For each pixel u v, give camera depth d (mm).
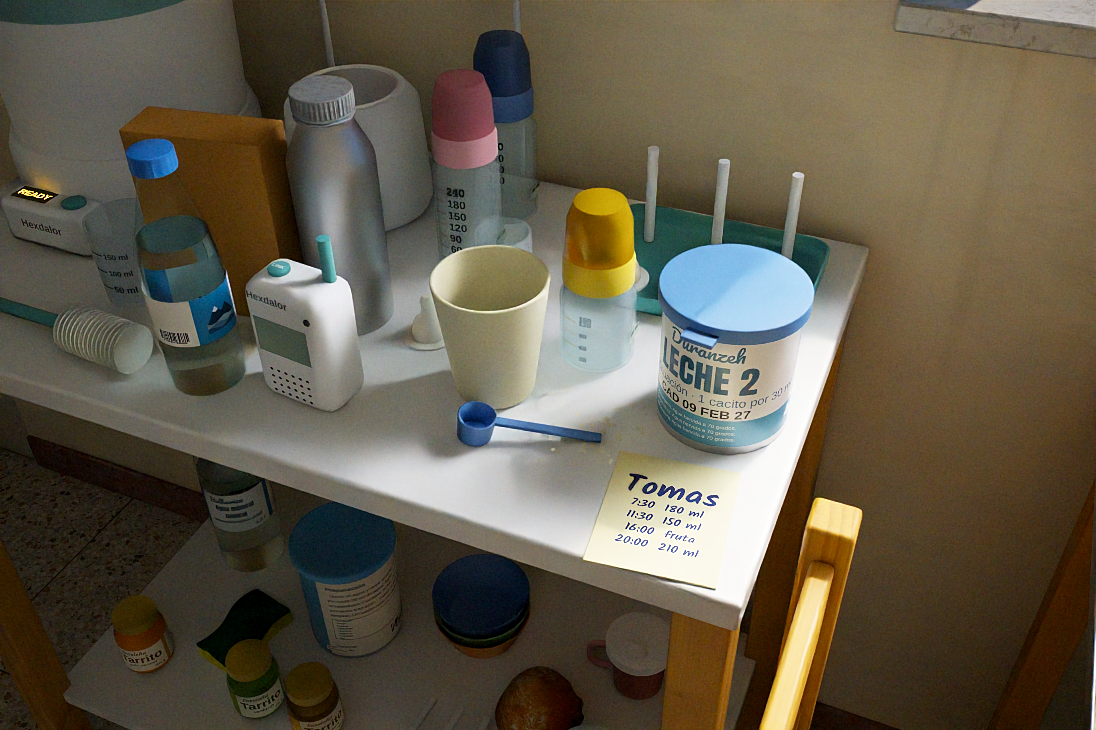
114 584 1764
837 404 1184
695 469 787
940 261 1035
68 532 1854
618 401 850
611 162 1118
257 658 1282
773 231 1008
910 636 1349
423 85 1155
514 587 1399
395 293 970
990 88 922
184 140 842
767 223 1086
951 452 1160
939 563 1259
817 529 691
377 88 1058
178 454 1786
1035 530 1176
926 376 1117
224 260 909
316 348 795
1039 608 1185
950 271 1037
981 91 927
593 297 828
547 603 1449
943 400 1126
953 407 1126
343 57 1176
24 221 1016
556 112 1109
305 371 815
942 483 1189
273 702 1308
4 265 1015
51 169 1003
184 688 1353
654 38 1018
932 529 1234
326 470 795
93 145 986
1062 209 958
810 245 1001
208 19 984
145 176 747
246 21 1200
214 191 866
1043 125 923
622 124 1086
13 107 992
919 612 1319
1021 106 921
